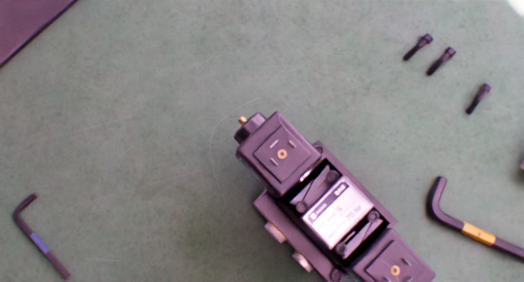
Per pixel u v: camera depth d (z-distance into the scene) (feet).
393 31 1.819
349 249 1.490
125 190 1.715
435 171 1.774
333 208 1.482
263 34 1.794
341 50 1.802
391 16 1.824
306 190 1.501
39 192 1.700
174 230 1.709
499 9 1.847
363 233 1.496
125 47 1.765
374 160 1.767
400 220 1.750
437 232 1.752
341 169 1.652
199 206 1.721
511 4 1.851
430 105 1.797
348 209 1.484
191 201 1.722
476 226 1.761
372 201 1.646
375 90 1.793
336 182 1.492
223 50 1.781
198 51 1.776
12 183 1.699
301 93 1.779
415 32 1.822
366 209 1.487
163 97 1.753
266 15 1.802
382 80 1.798
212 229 1.716
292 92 1.778
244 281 1.703
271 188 1.506
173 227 1.710
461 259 1.747
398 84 1.800
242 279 1.704
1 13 1.729
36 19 1.733
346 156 1.764
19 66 1.740
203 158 1.739
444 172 1.775
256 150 1.480
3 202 1.691
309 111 1.774
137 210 1.710
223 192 1.730
